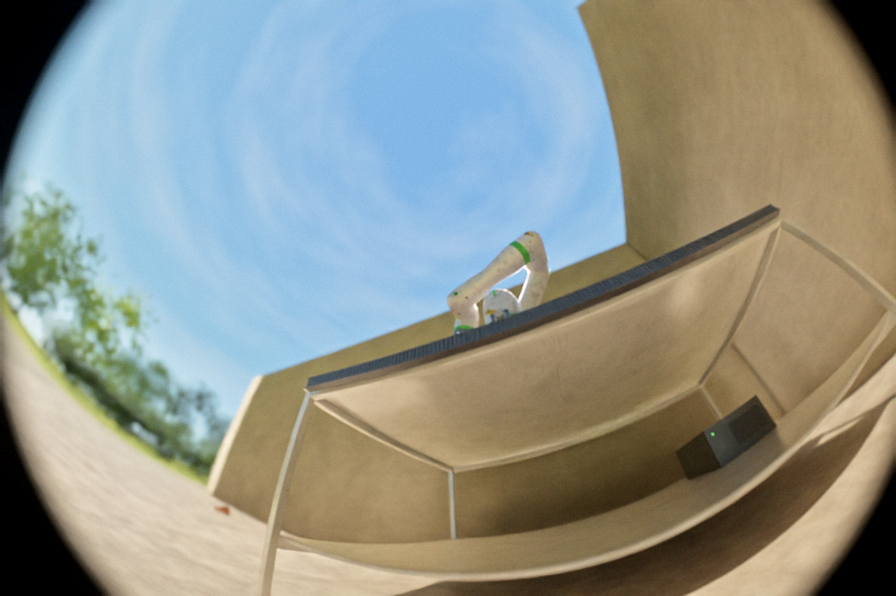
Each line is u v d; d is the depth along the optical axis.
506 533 1.098
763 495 0.277
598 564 0.551
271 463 2.184
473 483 1.463
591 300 0.530
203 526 0.508
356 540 1.278
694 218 1.356
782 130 0.393
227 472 2.225
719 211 1.073
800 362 0.556
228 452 2.583
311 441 2.299
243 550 0.481
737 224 0.439
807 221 0.432
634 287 0.516
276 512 0.391
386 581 0.627
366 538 1.284
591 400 0.922
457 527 1.227
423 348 0.640
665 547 0.422
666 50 0.784
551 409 0.923
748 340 1.031
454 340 0.614
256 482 1.980
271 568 0.263
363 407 0.822
